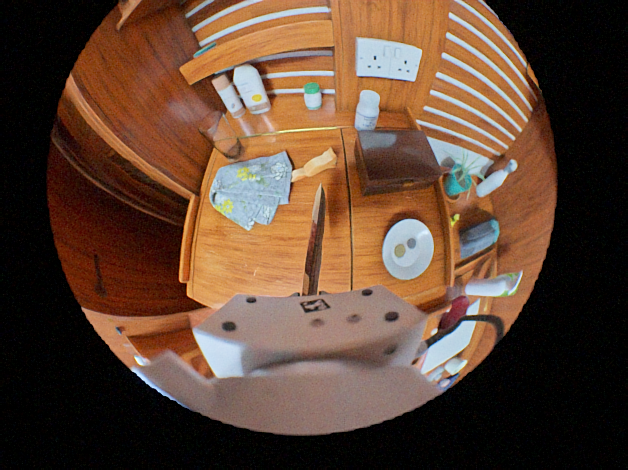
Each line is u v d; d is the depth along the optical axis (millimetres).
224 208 307
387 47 197
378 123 366
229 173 321
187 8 148
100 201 263
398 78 259
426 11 95
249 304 61
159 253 433
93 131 90
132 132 165
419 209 255
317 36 222
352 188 302
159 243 506
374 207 277
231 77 421
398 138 261
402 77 253
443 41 141
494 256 232
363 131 280
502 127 186
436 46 163
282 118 426
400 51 198
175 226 894
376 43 198
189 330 649
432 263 201
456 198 407
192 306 290
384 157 248
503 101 121
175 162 295
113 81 79
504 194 253
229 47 232
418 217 249
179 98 281
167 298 241
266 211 298
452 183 379
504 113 147
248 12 215
